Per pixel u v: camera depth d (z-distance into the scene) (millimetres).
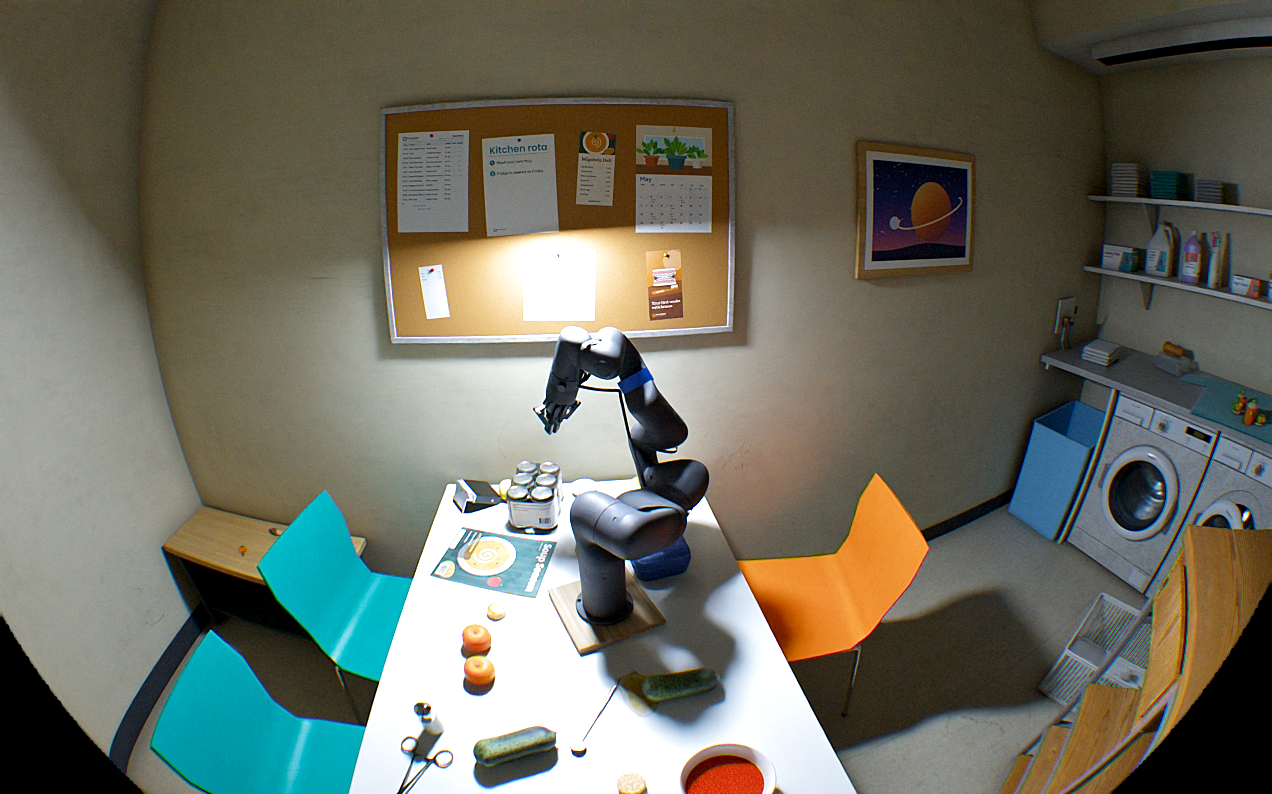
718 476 1442
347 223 1192
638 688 612
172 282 1109
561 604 824
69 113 646
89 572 471
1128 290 1485
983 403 1601
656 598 863
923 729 722
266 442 1223
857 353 1456
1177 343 1126
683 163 1286
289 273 1181
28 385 465
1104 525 1086
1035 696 619
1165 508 755
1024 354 1613
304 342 1211
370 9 1120
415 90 1175
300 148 1142
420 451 1300
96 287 832
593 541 745
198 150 1078
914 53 1358
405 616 740
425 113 1176
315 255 1188
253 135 1110
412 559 1343
